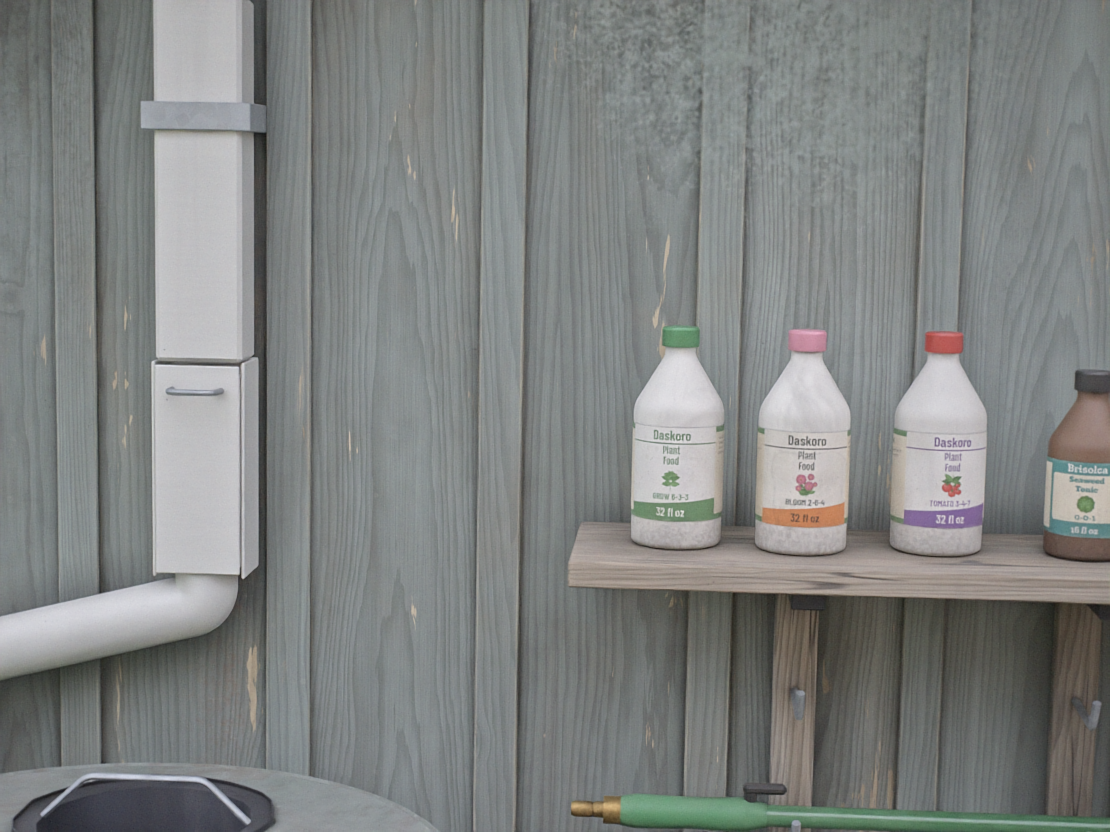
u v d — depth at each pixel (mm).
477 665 1851
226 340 1760
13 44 1815
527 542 1841
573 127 1790
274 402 1832
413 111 1798
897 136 1772
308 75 1792
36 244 1837
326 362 1832
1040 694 1827
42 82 1817
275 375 1828
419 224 1810
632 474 1709
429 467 1838
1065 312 1782
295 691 1865
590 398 1820
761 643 1838
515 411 1818
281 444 1836
